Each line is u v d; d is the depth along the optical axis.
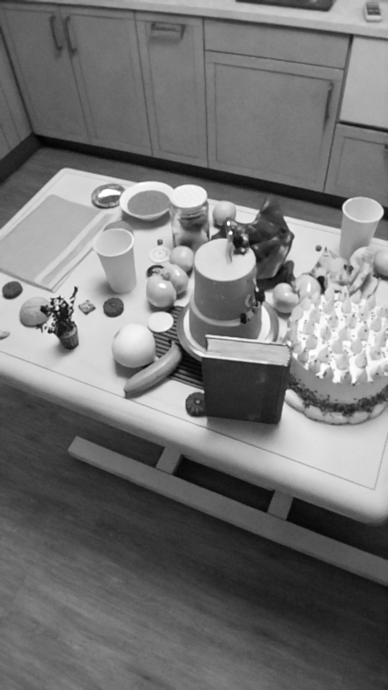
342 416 0.913
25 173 2.761
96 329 1.097
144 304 1.136
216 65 2.074
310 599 1.387
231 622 1.362
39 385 1.035
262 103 2.123
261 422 0.936
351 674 1.267
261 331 0.973
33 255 1.244
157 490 1.553
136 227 1.304
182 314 1.013
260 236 1.187
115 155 2.782
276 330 0.978
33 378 1.038
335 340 0.888
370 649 1.300
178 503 1.578
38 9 2.193
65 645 1.344
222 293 0.844
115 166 2.751
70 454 1.653
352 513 0.862
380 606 1.364
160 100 2.316
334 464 0.883
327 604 1.376
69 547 1.509
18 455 1.707
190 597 1.407
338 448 0.900
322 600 1.383
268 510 1.482
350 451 0.895
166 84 2.239
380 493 0.848
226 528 1.523
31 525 1.556
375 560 1.374
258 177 2.420
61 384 1.020
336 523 1.513
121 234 1.109
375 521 0.853
